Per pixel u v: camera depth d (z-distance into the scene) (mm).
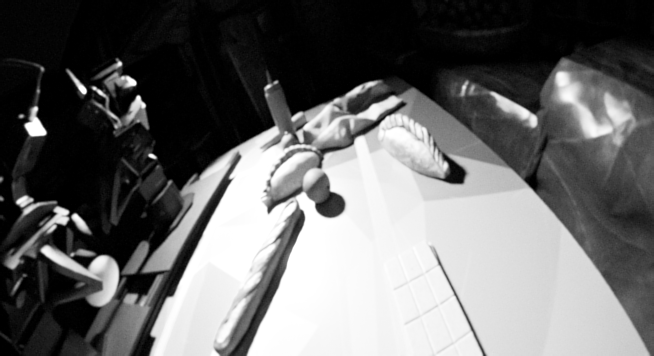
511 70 477
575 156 170
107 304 264
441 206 245
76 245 547
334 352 166
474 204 220
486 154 269
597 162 120
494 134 441
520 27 447
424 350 128
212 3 1928
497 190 214
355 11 3304
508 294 127
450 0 693
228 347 177
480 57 618
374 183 340
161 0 2207
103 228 148
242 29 1099
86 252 116
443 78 680
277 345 187
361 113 590
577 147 162
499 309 124
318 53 3545
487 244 175
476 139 306
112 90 271
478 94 488
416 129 306
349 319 188
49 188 1609
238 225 404
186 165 2235
